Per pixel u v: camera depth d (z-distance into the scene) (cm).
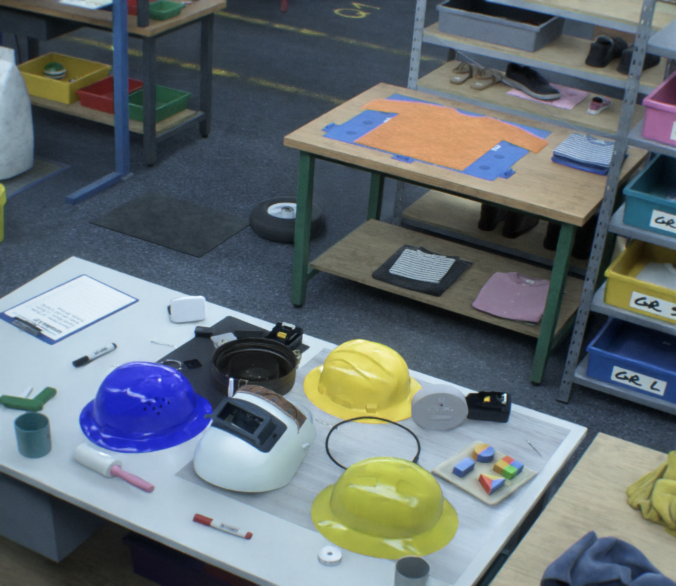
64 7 589.0
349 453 291.9
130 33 576.8
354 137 460.3
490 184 432.6
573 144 458.4
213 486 277.9
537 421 307.7
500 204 433.5
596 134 494.8
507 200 425.4
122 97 575.6
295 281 498.4
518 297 483.9
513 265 512.5
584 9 471.1
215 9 604.4
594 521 275.1
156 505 270.9
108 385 288.5
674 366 454.5
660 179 442.9
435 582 255.1
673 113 382.4
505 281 493.7
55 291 346.9
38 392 304.8
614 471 291.6
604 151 455.4
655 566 262.6
